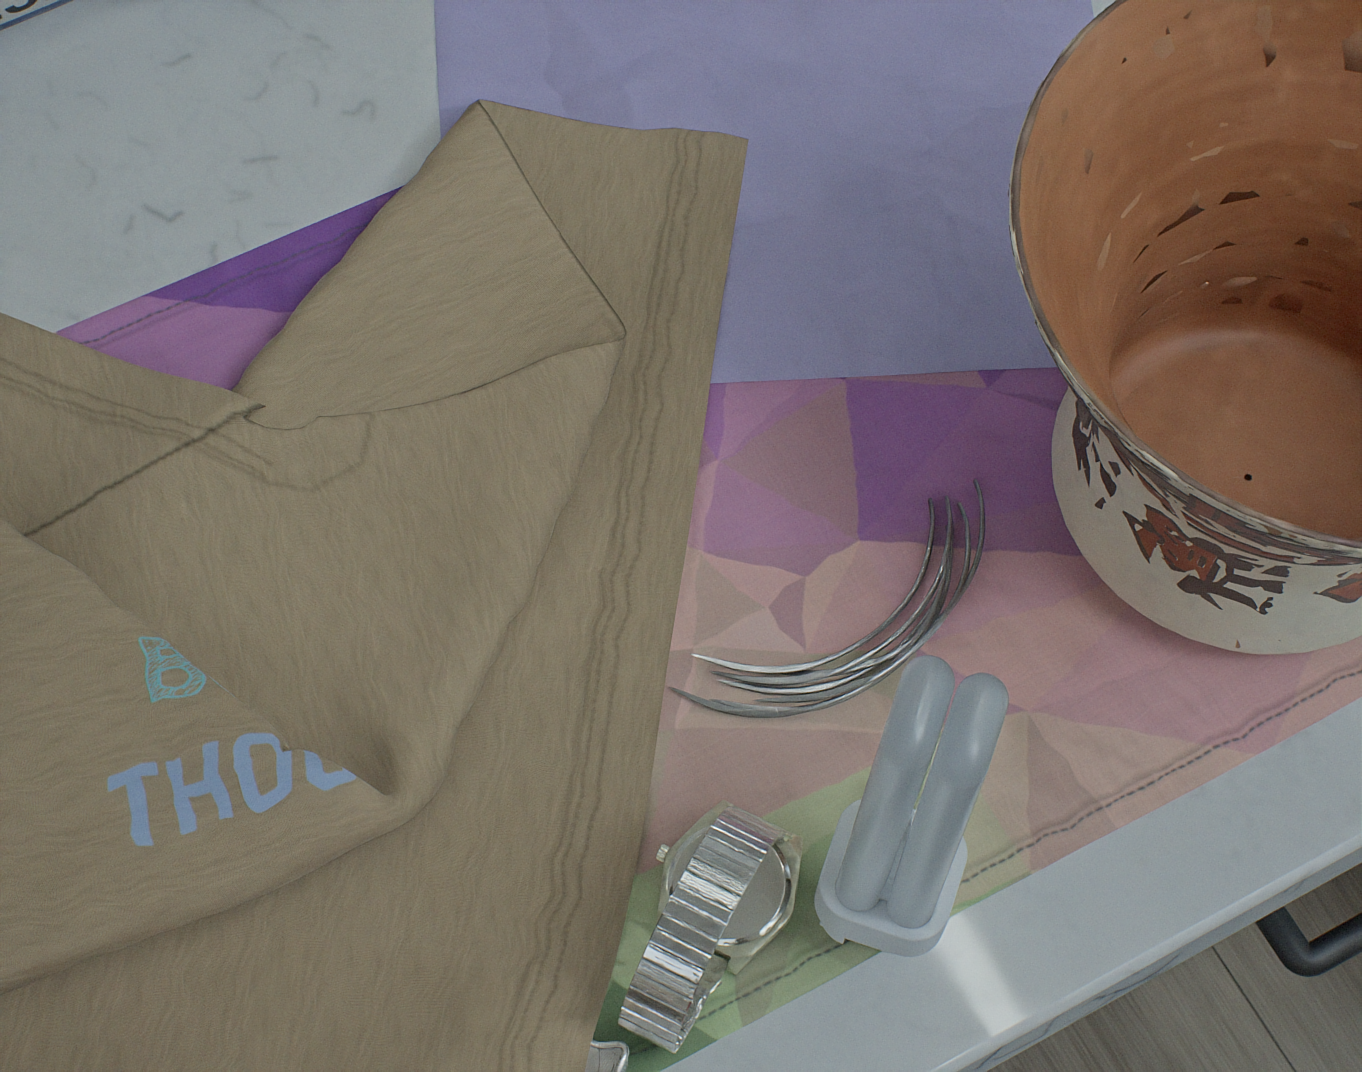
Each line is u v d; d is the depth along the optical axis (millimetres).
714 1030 710
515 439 770
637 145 831
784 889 715
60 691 724
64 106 831
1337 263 758
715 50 851
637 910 724
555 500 762
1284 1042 1644
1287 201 743
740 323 806
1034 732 752
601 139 832
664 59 848
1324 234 751
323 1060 699
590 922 718
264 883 708
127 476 762
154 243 811
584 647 755
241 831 708
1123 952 726
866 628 764
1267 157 732
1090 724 754
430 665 738
